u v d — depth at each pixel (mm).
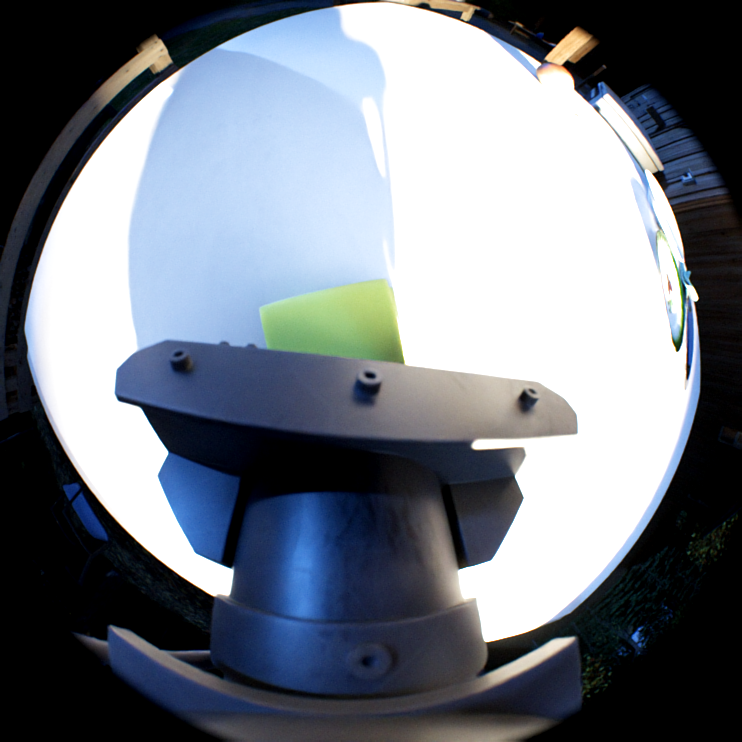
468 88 110
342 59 92
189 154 99
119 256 104
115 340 114
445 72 104
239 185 113
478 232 134
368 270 131
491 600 198
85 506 471
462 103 114
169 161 97
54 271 79
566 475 172
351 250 128
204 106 87
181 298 119
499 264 138
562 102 104
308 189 119
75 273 93
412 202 127
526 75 101
